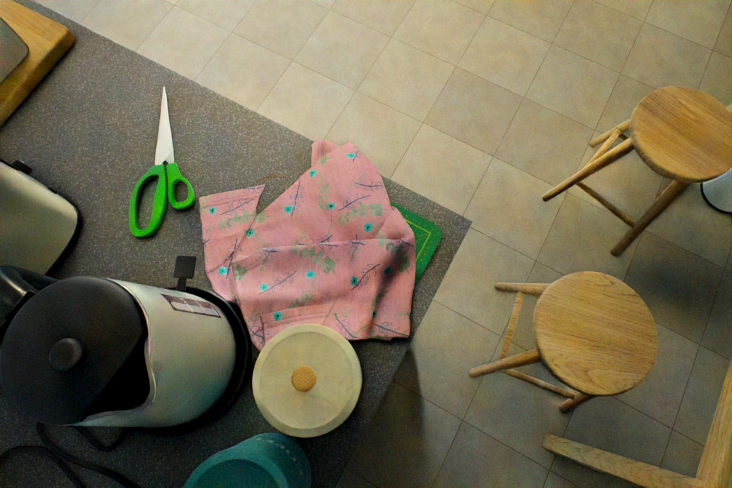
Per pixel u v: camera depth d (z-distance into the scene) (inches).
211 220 23.92
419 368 56.37
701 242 61.30
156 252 23.49
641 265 60.33
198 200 24.35
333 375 16.49
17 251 20.34
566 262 60.43
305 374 15.58
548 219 62.23
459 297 59.01
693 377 56.09
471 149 65.38
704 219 62.29
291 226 23.79
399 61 69.87
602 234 61.61
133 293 14.46
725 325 57.99
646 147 45.71
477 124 66.60
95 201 24.33
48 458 20.58
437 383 55.85
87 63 26.97
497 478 52.71
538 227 61.88
